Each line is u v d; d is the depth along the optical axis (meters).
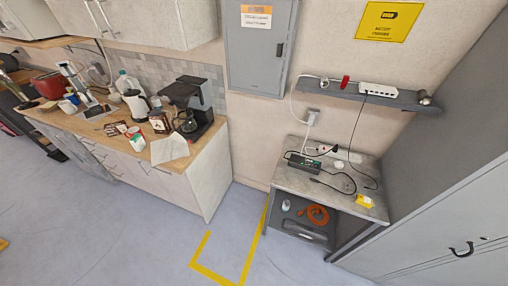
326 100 1.020
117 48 1.395
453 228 0.693
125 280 1.344
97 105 1.384
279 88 0.973
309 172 1.012
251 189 1.941
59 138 1.524
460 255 0.723
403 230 0.814
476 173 0.524
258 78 0.982
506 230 0.609
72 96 1.468
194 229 1.624
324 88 0.834
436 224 0.714
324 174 1.014
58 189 1.925
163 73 1.376
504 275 0.754
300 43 0.881
